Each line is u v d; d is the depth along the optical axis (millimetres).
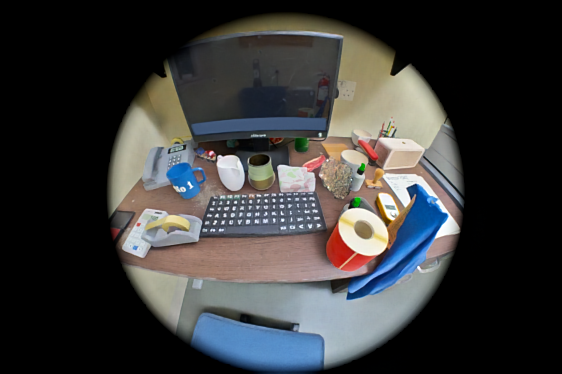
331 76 369
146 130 559
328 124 484
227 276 279
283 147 634
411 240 221
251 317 730
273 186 475
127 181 473
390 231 298
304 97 417
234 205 395
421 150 504
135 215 374
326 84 387
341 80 531
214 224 347
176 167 411
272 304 789
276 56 329
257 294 829
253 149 622
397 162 532
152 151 486
